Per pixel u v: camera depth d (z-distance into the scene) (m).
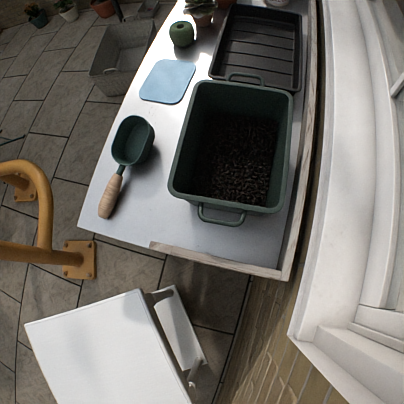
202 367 1.296
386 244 0.368
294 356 0.361
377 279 0.368
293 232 0.508
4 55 2.138
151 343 0.732
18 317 1.438
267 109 0.585
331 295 0.422
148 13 1.867
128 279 1.444
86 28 2.012
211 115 0.653
